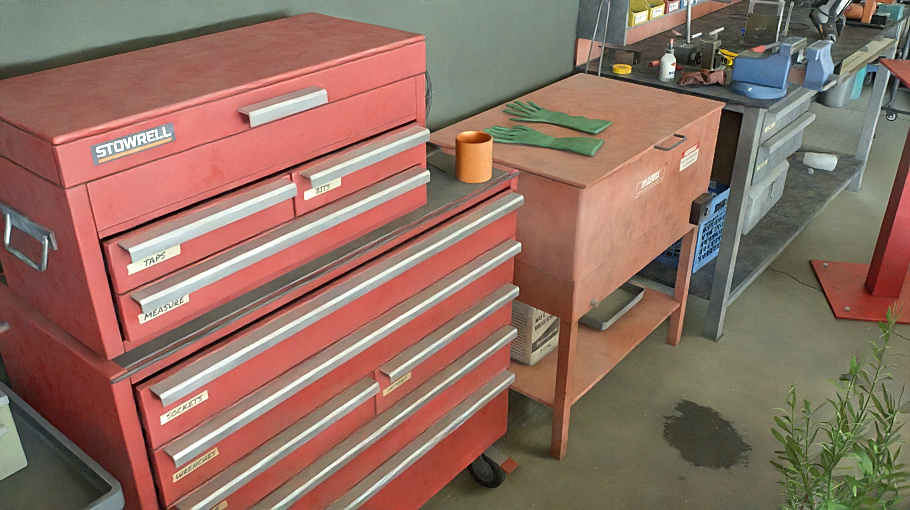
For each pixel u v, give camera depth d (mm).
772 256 3203
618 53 3018
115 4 1511
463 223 1733
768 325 3039
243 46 1479
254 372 1403
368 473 1774
